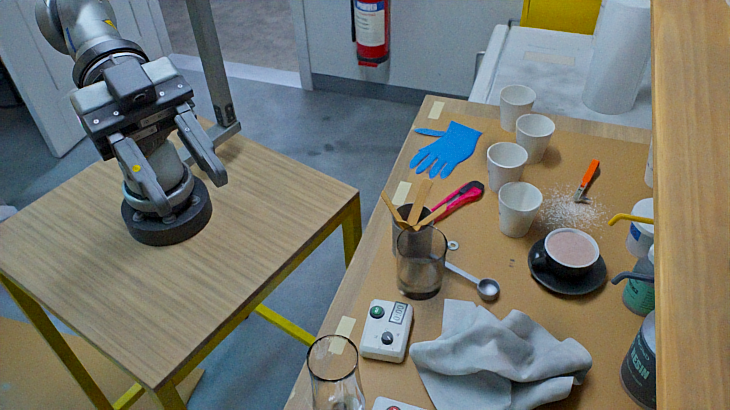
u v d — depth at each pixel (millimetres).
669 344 405
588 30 1796
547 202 1160
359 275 1044
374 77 2916
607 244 1078
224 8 3784
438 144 1291
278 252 1121
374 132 2811
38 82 2518
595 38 1658
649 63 1620
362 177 2584
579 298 995
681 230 480
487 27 2552
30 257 1130
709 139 562
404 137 2776
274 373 1916
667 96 614
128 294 1060
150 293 1060
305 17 2805
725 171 529
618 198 1162
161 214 506
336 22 2771
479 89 1554
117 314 1029
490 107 1393
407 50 2753
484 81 1581
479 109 1389
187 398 1858
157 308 1036
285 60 3305
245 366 1937
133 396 1721
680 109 597
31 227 1188
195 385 1889
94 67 526
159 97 527
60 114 2668
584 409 855
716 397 377
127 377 1917
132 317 1024
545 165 1239
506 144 1169
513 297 1000
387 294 1013
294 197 1228
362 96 3019
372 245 1094
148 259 1118
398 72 2852
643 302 943
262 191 1244
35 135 2874
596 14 1756
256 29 3572
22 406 1855
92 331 1006
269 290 1101
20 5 2360
